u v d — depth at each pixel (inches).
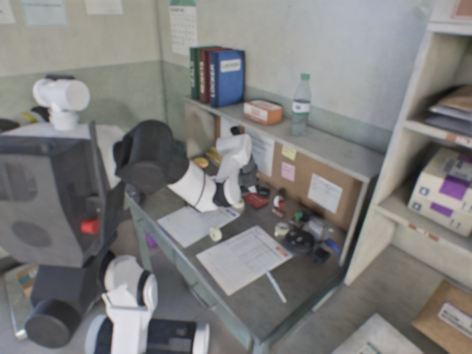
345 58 39.41
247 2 49.51
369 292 34.27
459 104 21.33
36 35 59.09
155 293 45.75
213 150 68.30
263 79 52.53
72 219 22.48
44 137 23.68
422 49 21.38
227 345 59.72
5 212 21.58
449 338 28.67
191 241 44.13
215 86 51.10
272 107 47.21
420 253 38.57
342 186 45.25
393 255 39.65
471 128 21.29
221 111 51.90
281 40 46.67
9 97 60.32
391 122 37.39
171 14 68.55
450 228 25.68
